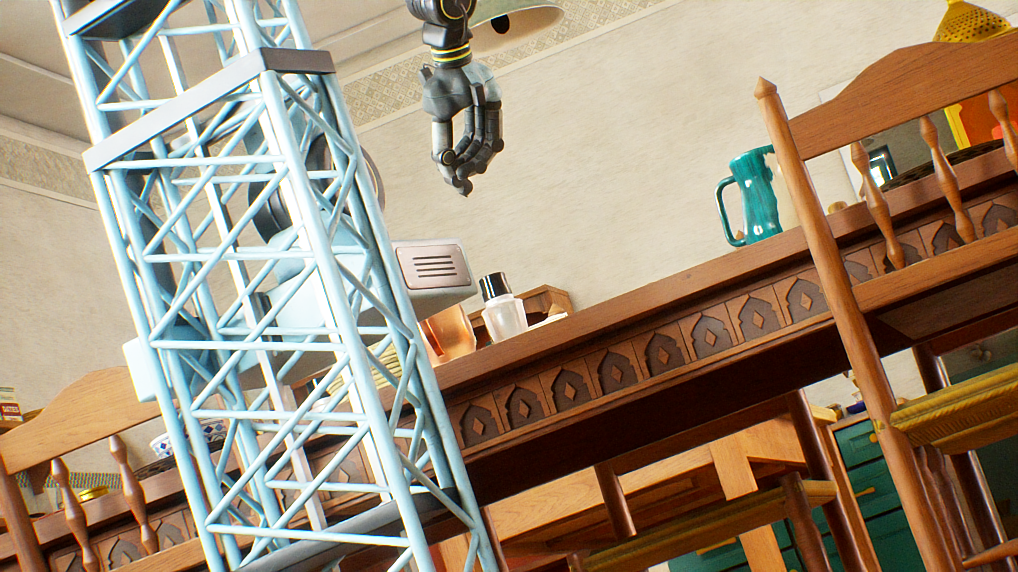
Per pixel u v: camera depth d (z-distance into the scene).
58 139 9.390
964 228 3.273
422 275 3.057
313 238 2.861
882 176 12.717
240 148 9.845
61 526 3.673
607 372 3.547
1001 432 4.035
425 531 4.500
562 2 9.570
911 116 3.290
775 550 5.824
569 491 5.978
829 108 3.309
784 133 3.313
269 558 2.933
